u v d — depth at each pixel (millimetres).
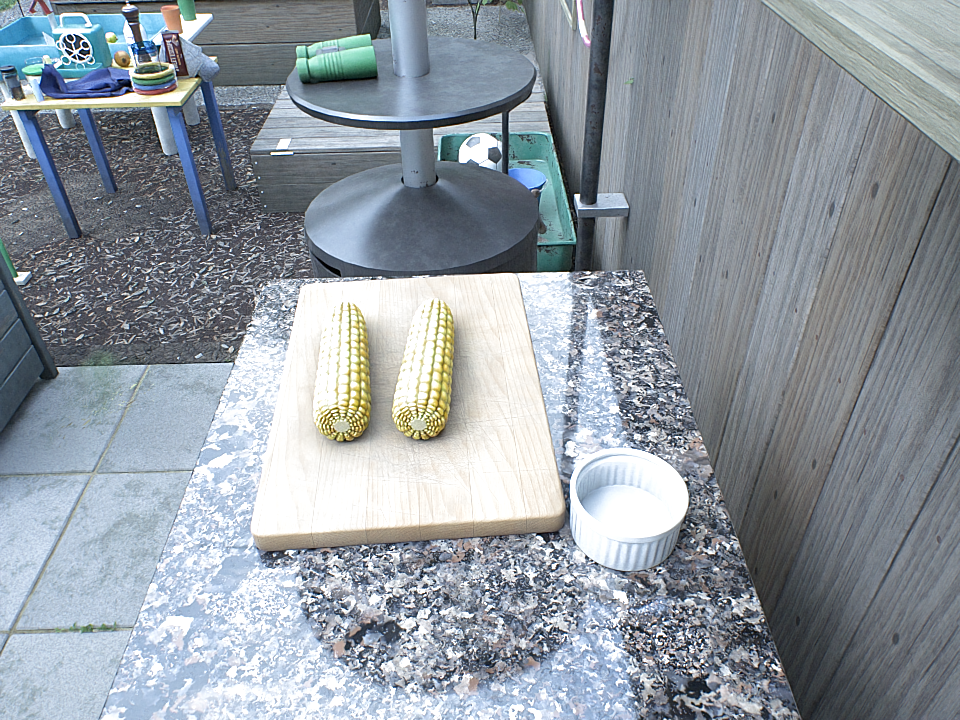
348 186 1416
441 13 5261
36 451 1959
